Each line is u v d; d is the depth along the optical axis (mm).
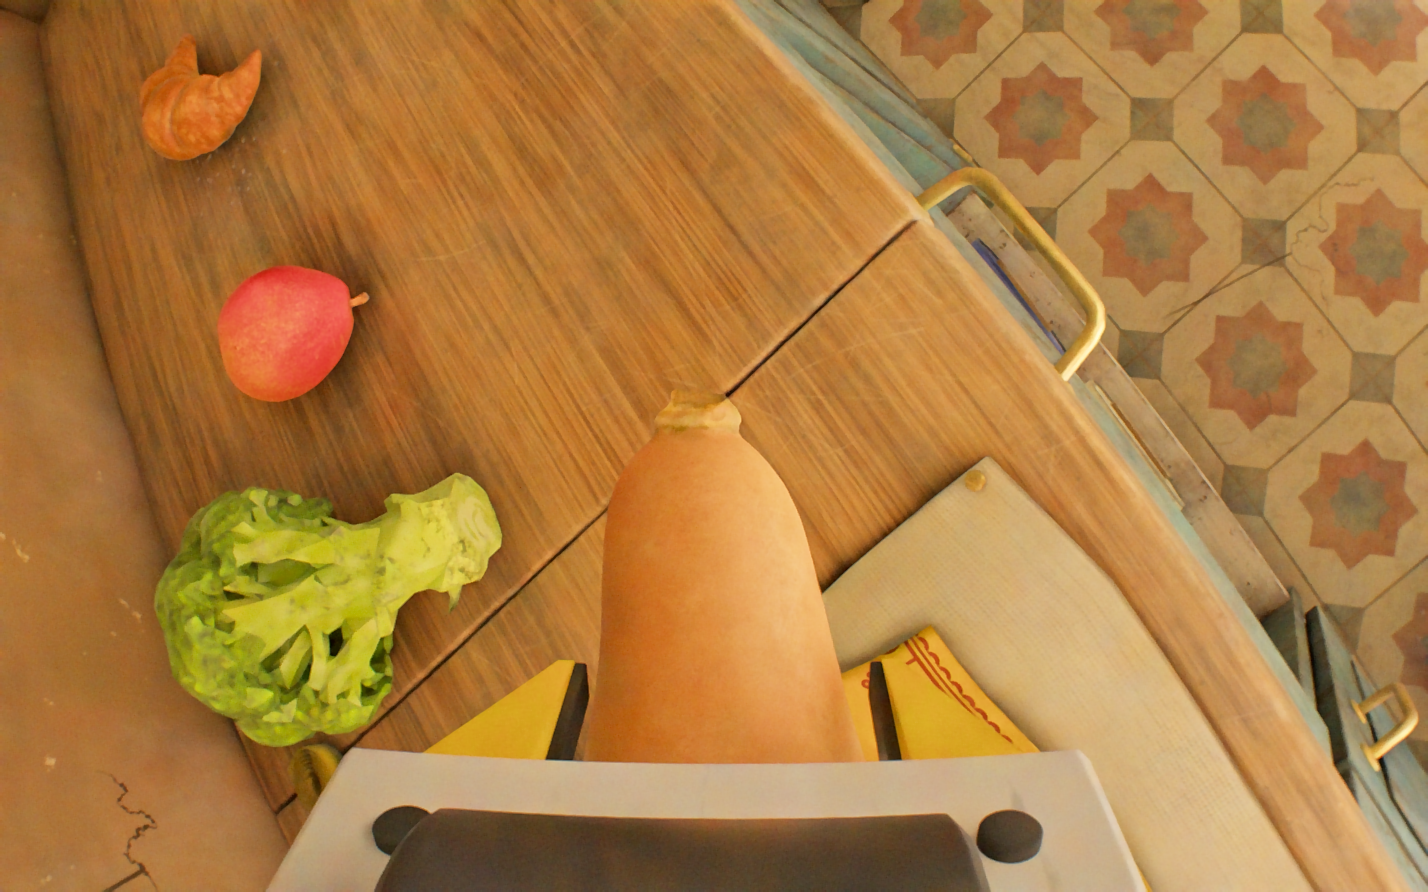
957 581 354
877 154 530
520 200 490
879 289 383
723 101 425
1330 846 274
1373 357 927
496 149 501
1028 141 1165
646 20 450
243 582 453
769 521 148
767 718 136
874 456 382
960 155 1046
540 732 131
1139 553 324
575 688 148
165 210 706
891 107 893
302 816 587
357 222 563
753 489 149
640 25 452
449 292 516
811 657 144
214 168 665
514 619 483
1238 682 300
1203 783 298
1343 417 946
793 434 402
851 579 378
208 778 593
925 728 127
